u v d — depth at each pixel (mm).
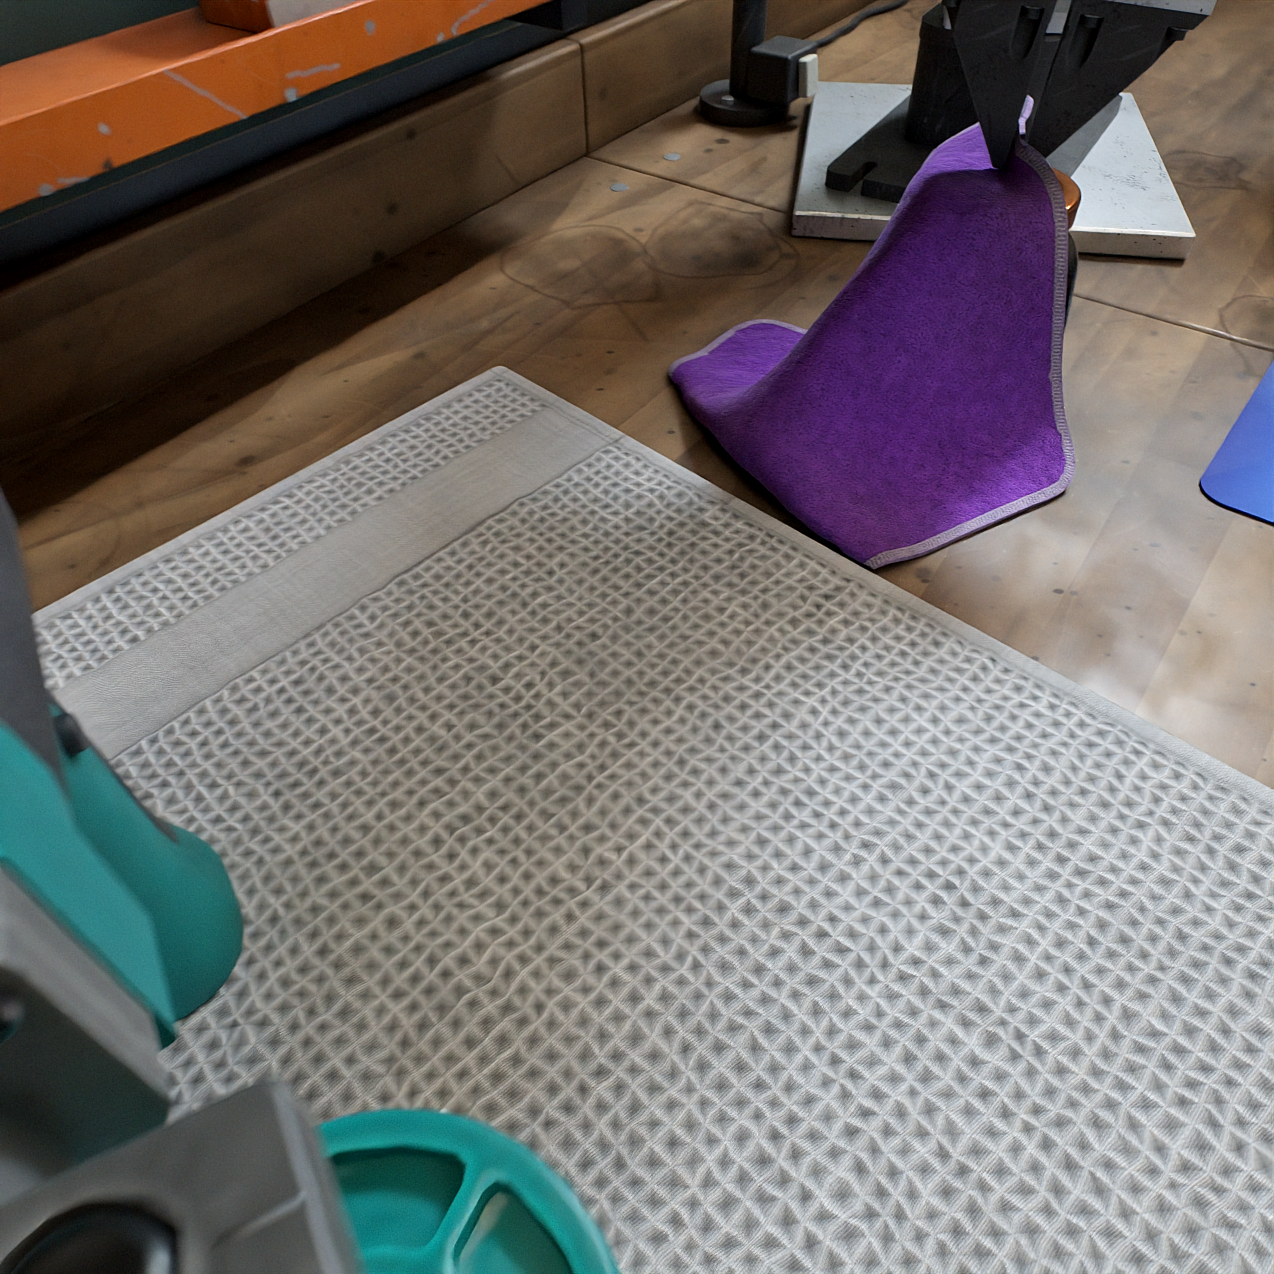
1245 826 300
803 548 391
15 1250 61
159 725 337
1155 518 403
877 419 397
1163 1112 245
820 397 391
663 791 314
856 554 383
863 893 288
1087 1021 261
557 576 383
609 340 508
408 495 419
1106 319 511
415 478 427
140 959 119
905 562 389
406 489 422
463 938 281
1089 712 332
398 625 367
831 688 342
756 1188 236
